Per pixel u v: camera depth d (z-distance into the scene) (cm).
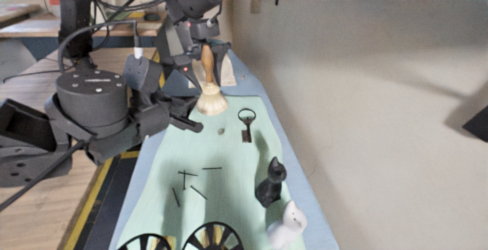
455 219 20.0
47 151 19.0
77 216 31.3
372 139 29.8
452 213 20.2
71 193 33.0
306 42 47.7
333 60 37.8
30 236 27.9
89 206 34.5
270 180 30.9
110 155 23.2
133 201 34.3
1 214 30.0
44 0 131.9
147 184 36.9
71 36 21.2
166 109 29.4
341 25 34.9
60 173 20.3
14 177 18.0
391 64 25.8
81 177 35.4
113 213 88.8
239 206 34.3
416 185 23.6
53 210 30.8
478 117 17.3
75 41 56.0
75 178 35.2
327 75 40.1
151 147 44.0
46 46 120.6
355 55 32.0
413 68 23.0
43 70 65.8
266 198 32.7
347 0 32.9
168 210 33.3
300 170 41.0
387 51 26.2
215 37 185.6
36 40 117.5
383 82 27.2
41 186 33.8
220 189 36.7
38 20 126.8
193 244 18.8
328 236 31.2
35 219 29.6
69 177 35.3
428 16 21.1
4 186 18.8
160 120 28.6
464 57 18.4
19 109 19.6
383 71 27.1
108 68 69.0
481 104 17.4
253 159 42.6
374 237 30.7
